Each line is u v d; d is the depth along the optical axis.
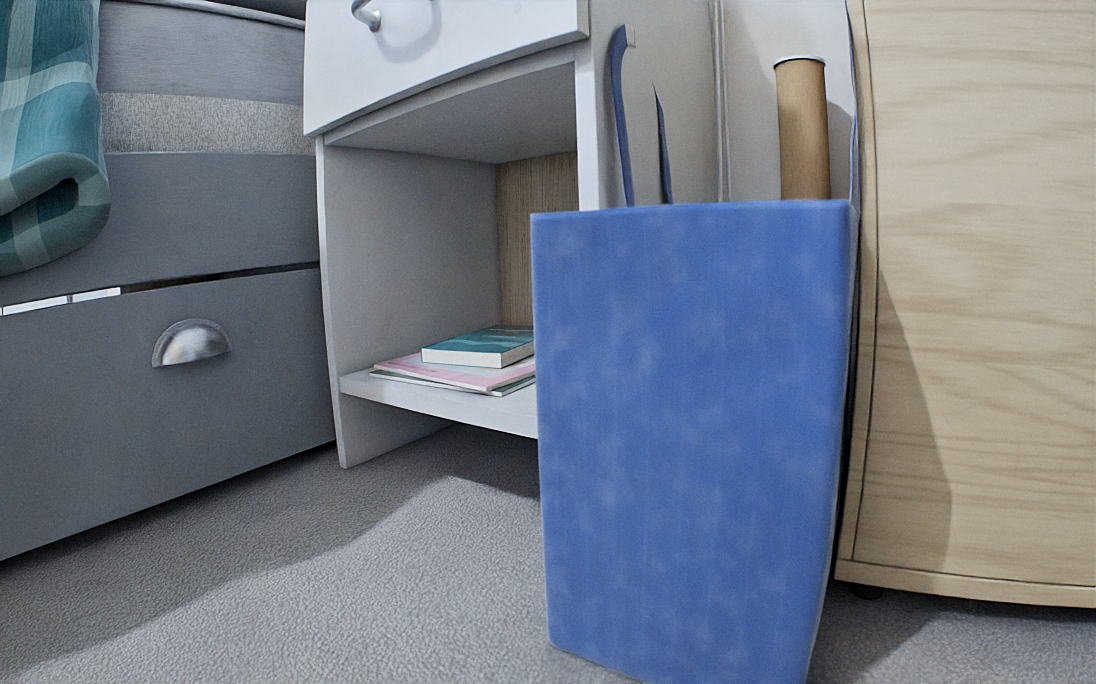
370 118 0.516
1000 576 0.261
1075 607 0.247
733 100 0.646
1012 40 0.218
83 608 0.298
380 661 0.311
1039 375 0.239
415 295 0.720
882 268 0.293
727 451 0.244
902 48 0.262
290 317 0.602
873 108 0.282
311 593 0.378
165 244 0.456
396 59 0.452
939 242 0.269
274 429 0.587
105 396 0.401
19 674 0.205
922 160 0.268
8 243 0.274
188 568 0.387
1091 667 0.193
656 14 0.463
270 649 0.308
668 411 0.259
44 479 0.338
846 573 0.328
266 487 0.569
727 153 0.625
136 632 0.291
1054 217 0.222
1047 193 0.222
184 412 0.483
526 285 0.849
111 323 0.406
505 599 0.383
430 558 0.439
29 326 0.326
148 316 0.442
